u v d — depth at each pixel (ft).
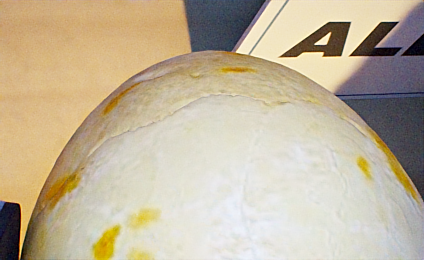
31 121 0.802
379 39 0.790
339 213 0.315
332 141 0.335
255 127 0.330
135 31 0.841
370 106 0.928
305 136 0.332
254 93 0.350
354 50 0.803
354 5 0.718
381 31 0.775
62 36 0.816
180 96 0.353
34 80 0.805
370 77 0.871
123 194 0.323
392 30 0.777
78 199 0.336
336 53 0.802
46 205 0.356
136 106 0.359
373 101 0.929
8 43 0.798
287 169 0.318
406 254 0.330
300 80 0.377
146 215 0.314
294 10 0.708
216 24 0.871
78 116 0.818
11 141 0.795
